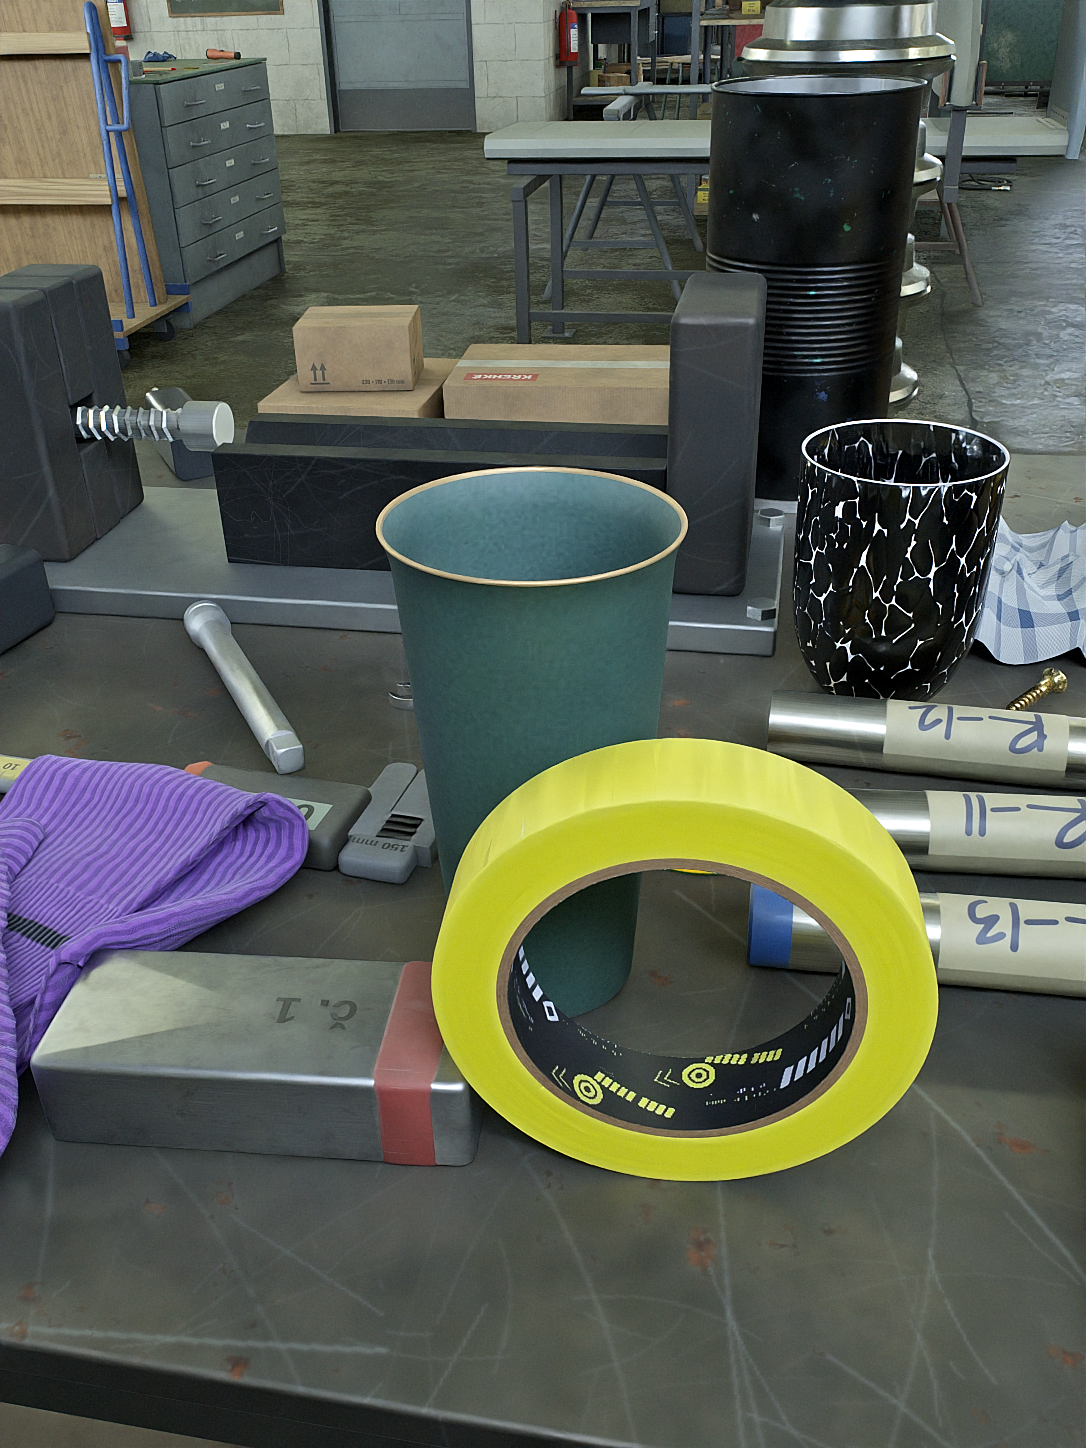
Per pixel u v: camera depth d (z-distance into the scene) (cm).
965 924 36.2
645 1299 29.1
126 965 35.1
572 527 35.2
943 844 40.6
